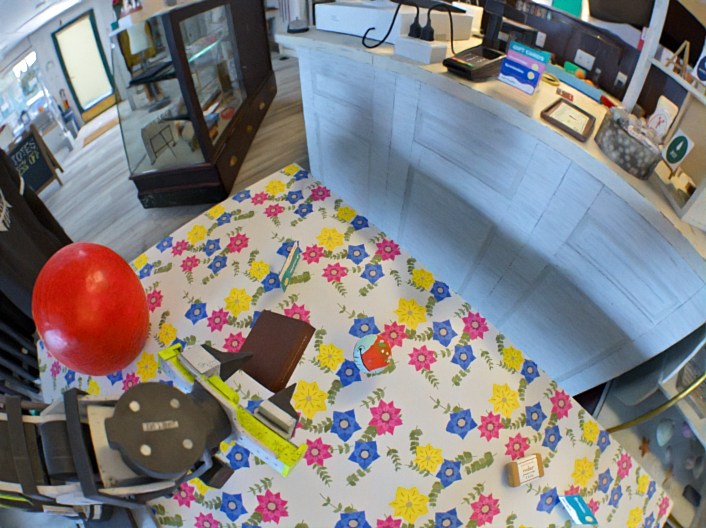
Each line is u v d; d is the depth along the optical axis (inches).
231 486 13.03
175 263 22.43
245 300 20.58
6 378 14.54
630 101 16.63
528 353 35.52
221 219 25.38
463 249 35.79
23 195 21.27
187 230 24.64
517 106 18.72
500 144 23.64
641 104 47.00
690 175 15.43
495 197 27.57
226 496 12.59
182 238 24.07
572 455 13.41
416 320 19.86
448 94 24.59
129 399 5.07
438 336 19.14
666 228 12.63
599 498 10.91
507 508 12.03
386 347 16.64
